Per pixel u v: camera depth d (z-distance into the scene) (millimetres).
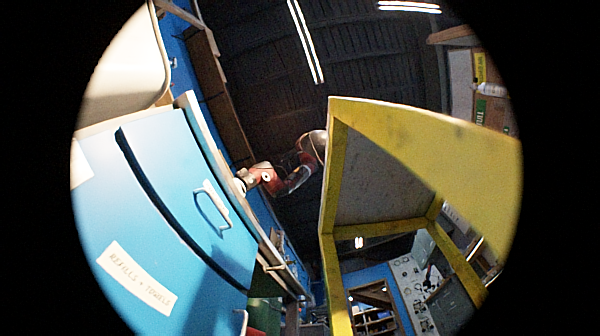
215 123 1461
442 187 55
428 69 1896
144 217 165
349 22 1748
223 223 362
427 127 64
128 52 147
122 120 158
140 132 182
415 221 450
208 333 176
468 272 236
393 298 2514
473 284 204
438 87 1857
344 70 2173
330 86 2308
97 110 146
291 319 606
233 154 1626
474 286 199
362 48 1989
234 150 1605
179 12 456
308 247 4135
